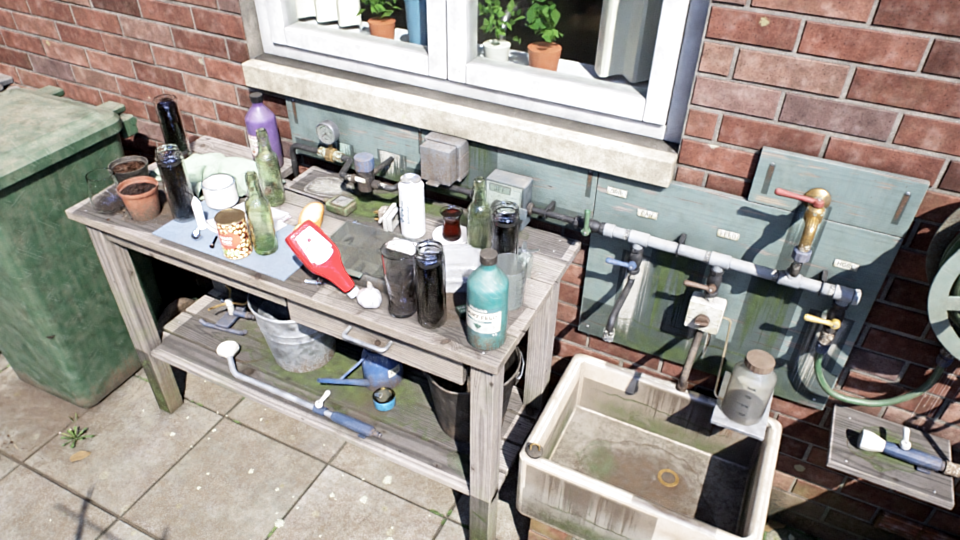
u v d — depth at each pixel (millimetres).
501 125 1753
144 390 2527
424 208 1825
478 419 1654
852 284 1589
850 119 1418
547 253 1814
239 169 2096
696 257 1659
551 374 2234
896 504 1902
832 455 1672
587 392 2090
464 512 2152
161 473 2244
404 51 1871
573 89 1707
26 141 1968
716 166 1599
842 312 1572
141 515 2122
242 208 1942
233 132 2280
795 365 1778
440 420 1991
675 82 1597
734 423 1739
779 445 1974
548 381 2078
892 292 1579
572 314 2051
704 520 1832
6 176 1879
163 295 2962
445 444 1989
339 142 2064
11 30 2519
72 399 2418
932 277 1444
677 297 1825
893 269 1547
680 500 1879
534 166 1801
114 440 2345
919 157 1399
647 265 1812
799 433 1918
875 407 1764
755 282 1698
